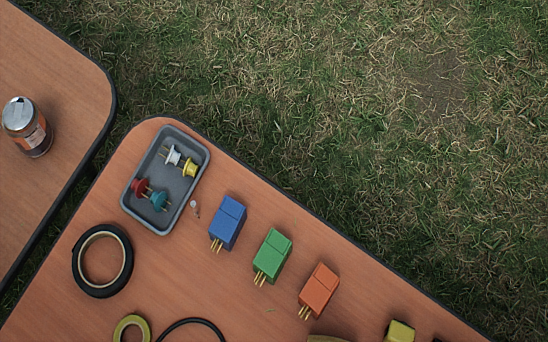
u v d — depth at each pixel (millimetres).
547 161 2085
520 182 2061
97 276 1261
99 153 2130
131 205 1310
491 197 2045
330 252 1268
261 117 2162
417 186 2064
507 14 2290
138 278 1258
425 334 1207
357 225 2011
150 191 1321
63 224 2044
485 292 1937
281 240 1227
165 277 1257
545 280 1928
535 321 1902
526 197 2042
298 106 2167
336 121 2154
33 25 1474
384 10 2287
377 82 2203
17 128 1254
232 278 1254
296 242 1277
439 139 2122
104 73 1425
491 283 1946
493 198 2044
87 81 1419
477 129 2127
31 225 1301
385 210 2030
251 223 1293
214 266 1263
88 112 1391
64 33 2302
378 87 2196
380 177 2067
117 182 1331
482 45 2246
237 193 1317
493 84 2190
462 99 2173
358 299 1234
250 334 1214
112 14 2326
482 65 2218
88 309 1238
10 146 1366
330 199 2055
